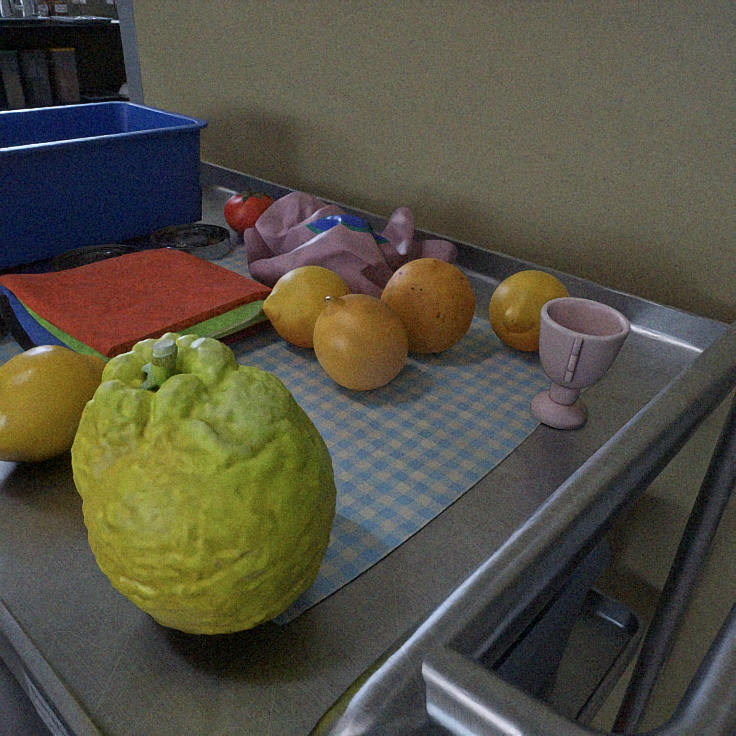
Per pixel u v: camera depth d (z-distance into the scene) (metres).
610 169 0.593
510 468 0.395
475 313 0.581
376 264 0.545
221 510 0.232
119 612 0.295
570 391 0.428
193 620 0.256
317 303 0.472
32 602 0.298
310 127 0.826
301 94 0.817
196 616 0.251
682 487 0.653
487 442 0.415
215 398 0.245
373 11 0.705
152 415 0.240
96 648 0.279
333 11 0.740
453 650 0.190
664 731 0.165
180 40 0.940
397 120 0.733
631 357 0.522
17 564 0.317
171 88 0.994
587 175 0.609
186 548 0.232
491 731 0.168
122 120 0.805
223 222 0.769
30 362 0.362
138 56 1.022
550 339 0.403
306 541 0.255
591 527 0.242
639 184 0.581
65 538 0.333
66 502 0.355
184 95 0.978
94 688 0.264
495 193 0.681
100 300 0.496
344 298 0.437
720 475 0.537
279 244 0.633
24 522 0.341
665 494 0.668
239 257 0.673
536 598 0.216
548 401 0.438
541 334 0.413
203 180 0.912
